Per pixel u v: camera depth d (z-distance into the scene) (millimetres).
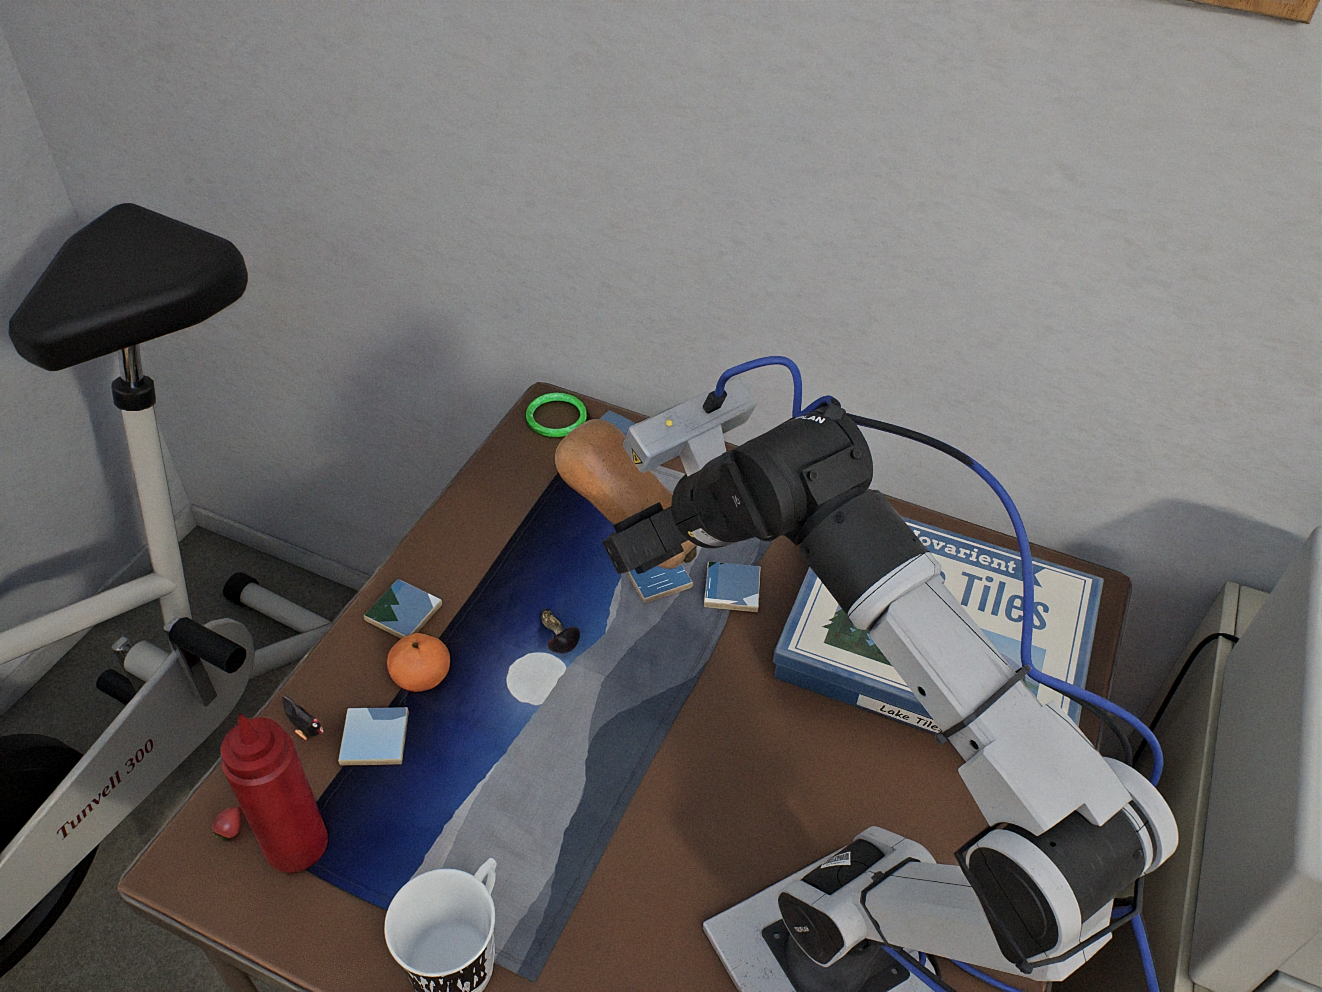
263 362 1751
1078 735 578
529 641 1153
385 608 1166
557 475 1321
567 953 934
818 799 1040
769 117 1110
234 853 985
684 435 725
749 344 1313
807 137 1107
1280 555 1196
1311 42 873
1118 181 1007
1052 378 1170
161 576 1515
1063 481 1252
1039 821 551
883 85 1040
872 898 754
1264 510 1168
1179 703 1246
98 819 1492
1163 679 1387
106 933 1636
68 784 1417
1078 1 923
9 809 1418
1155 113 956
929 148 1061
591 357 1438
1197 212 996
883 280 1178
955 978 930
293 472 1929
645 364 1405
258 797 876
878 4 993
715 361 1353
